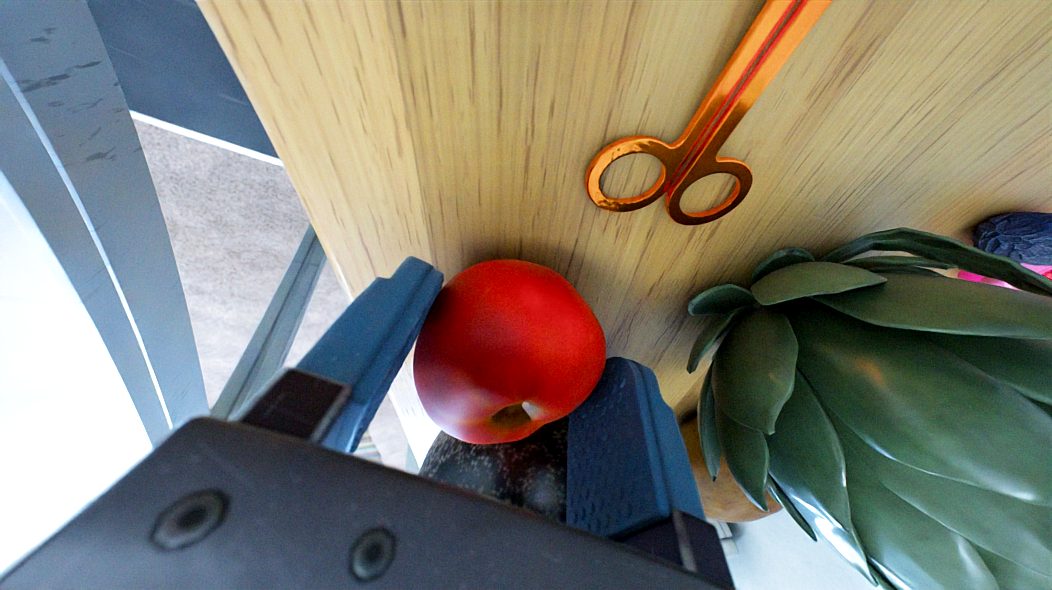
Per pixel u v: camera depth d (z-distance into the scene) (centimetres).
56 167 11.6
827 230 14.7
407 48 7.7
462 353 8.7
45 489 21.0
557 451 12.6
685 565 6.5
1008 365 9.9
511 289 9.0
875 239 14.7
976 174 13.9
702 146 10.1
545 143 9.8
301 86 7.9
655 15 8.1
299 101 8.1
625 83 9.0
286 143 8.7
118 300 14.7
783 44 8.4
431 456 15.0
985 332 8.8
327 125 8.5
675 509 7.3
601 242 12.9
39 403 16.2
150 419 19.4
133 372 16.8
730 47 8.9
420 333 10.6
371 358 6.3
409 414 19.9
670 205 11.6
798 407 11.7
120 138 13.4
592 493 9.2
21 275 12.0
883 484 10.1
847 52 9.7
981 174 14.0
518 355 8.5
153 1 52.5
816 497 11.1
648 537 7.5
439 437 15.7
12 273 11.9
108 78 12.6
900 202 14.3
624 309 16.3
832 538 11.7
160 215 16.1
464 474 12.9
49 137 11.2
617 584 5.1
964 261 13.1
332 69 7.8
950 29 9.9
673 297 16.3
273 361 46.1
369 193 9.9
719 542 7.1
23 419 16.7
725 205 12.3
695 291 16.2
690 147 10.3
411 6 7.3
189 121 62.1
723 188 12.1
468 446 13.6
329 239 10.8
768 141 11.1
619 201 11.4
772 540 52.0
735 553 55.5
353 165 9.3
